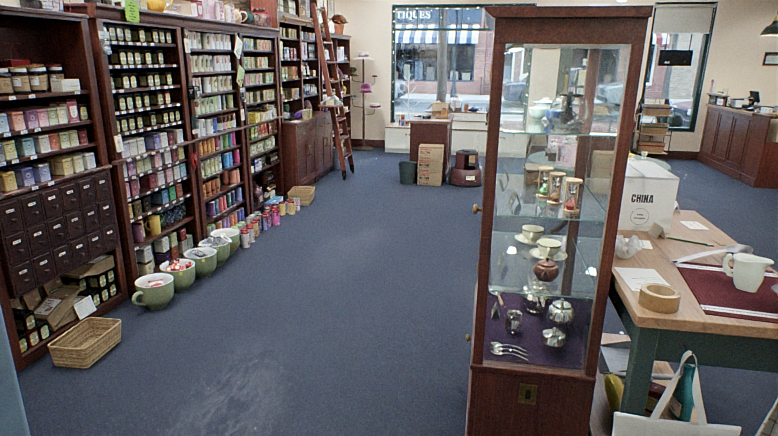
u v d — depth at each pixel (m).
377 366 2.813
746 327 1.413
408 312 3.414
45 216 2.798
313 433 2.307
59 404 2.483
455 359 2.885
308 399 2.536
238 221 5.114
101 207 3.204
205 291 3.691
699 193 6.552
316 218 5.387
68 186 2.938
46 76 2.922
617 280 1.694
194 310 3.413
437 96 11.356
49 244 2.835
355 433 2.310
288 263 4.206
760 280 1.584
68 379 2.675
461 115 8.771
